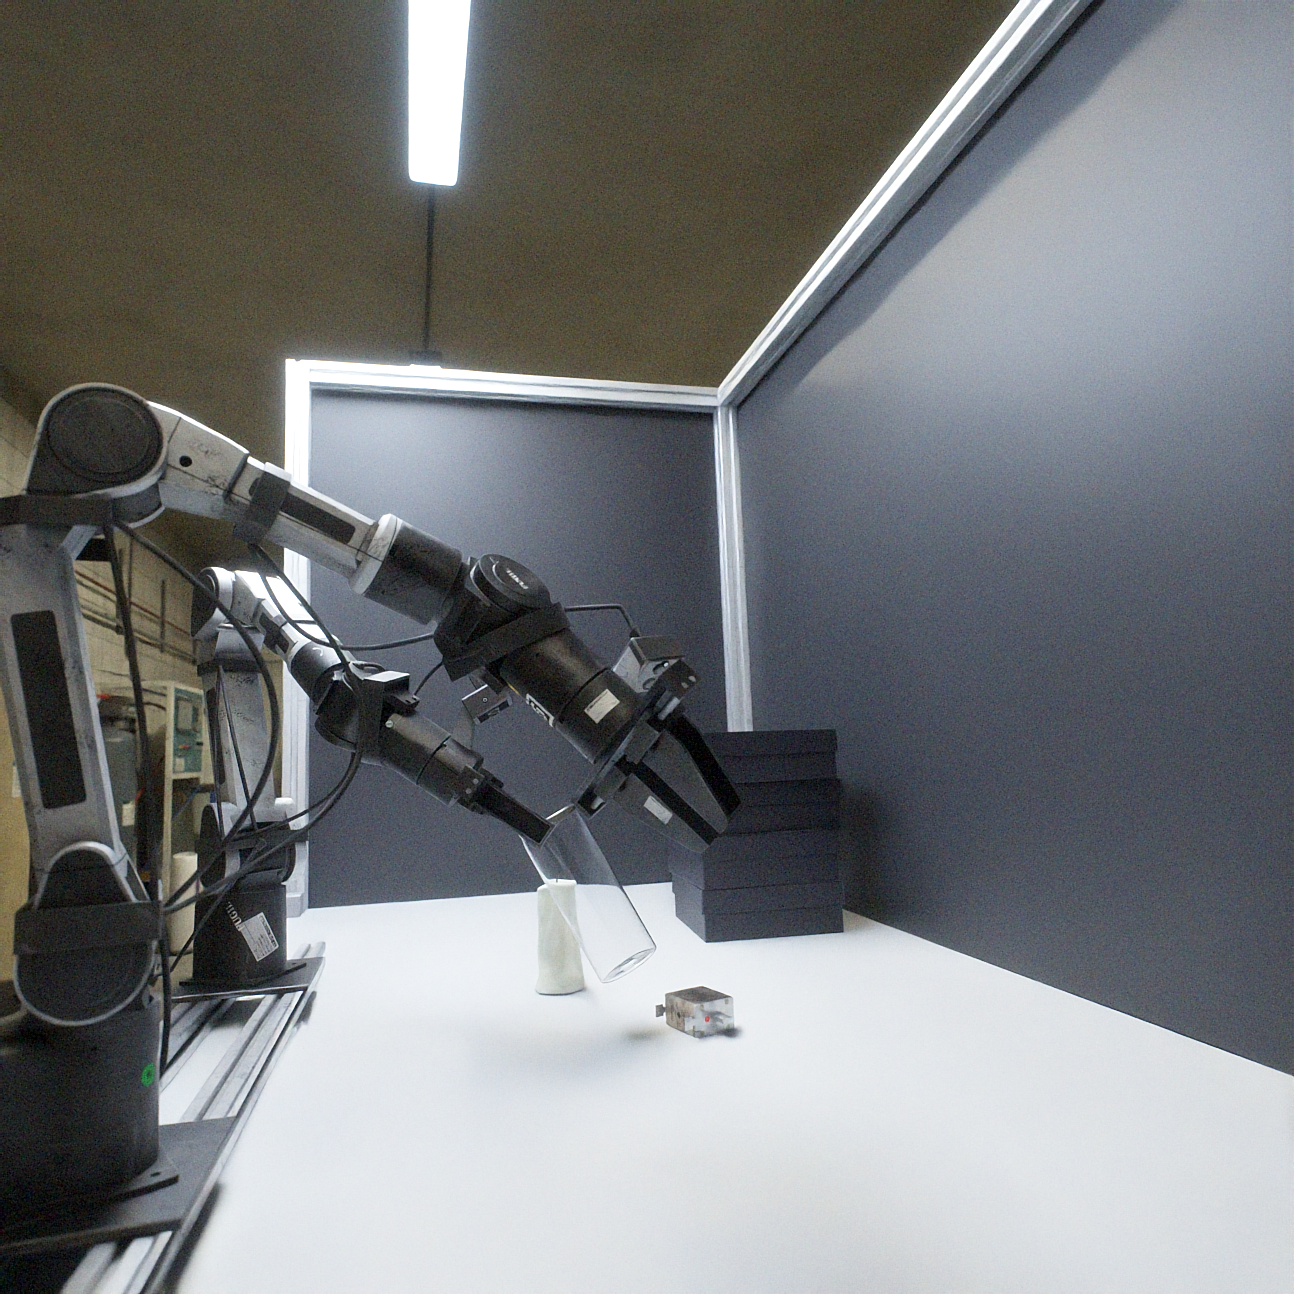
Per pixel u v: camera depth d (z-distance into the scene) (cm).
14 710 47.0
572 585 172.4
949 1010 83.7
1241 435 68.8
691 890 122.5
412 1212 50.1
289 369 160.5
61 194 308.2
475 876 161.5
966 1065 69.5
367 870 157.3
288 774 152.3
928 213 111.5
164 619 696.1
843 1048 74.4
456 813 162.1
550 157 298.2
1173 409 75.1
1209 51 71.4
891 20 246.6
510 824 79.5
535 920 136.2
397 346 431.2
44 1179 44.6
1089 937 85.2
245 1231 48.7
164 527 723.4
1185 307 73.8
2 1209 43.3
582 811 63.7
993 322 98.9
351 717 81.4
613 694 58.5
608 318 410.9
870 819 127.5
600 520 175.3
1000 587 98.0
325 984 101.9
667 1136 58.7
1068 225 87.2
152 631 688.0
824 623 141.8
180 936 451.7
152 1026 49.1
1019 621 94.9
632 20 243.4
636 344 438.3
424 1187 53.0
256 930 90.1
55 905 45.2
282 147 288.7
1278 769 66.1
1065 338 87.7
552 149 294.3
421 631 164.5
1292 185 64.6
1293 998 65.1
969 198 103.0
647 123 283.7
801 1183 51.8
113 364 439.5
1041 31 88.2
